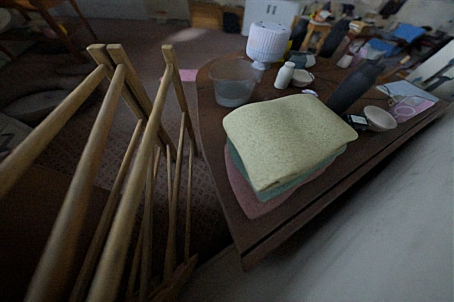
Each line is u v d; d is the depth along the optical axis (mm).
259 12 2455
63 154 762
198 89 476
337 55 1012
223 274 356
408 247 130
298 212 272
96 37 1677
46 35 1188
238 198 253
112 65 335
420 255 117
